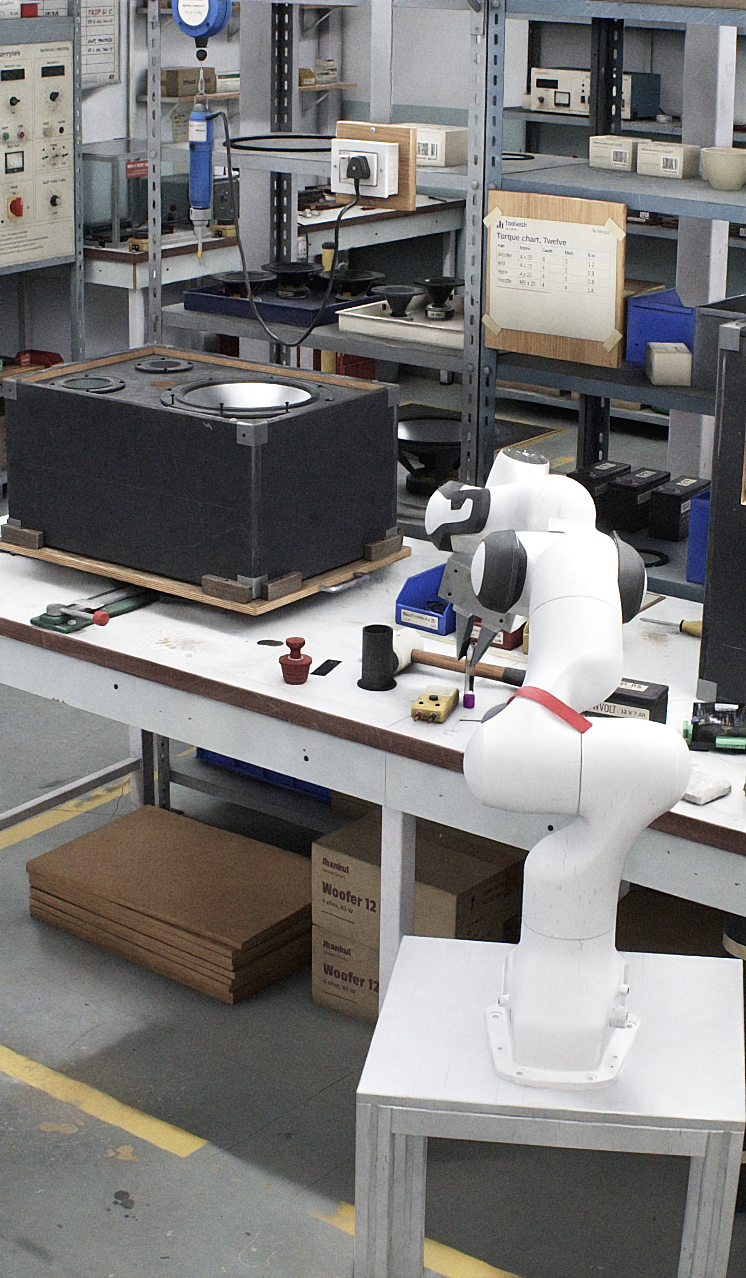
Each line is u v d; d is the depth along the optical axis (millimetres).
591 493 4082
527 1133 2265
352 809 4444
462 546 2915
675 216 8303
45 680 3556
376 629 3279
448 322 4229
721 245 5202
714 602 3176
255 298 4353
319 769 3219
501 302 3799
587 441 4267
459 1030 2410
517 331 3795
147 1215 3231
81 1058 3696
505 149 8707
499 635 3446
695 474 5359
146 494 3565
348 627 3547
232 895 4048
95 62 7923
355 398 3591
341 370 6854
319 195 8646
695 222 5165
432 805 3098
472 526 2755
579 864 2304
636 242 8445
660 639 3511
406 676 3324
